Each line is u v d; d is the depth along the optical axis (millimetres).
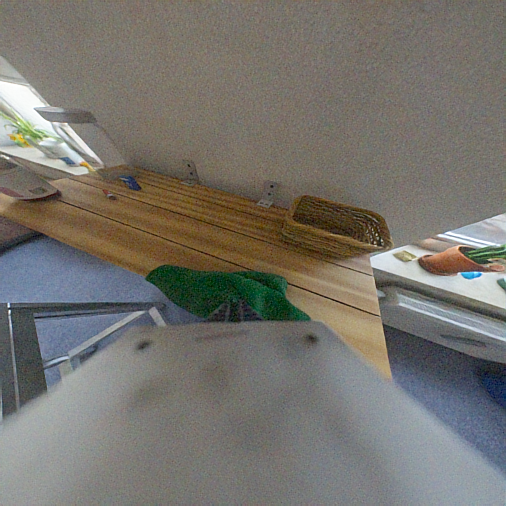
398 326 679
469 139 173
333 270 243
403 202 265
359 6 129
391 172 231
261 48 169
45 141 632
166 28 182
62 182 345
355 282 230
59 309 320
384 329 848
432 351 792
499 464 545
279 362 53
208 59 193
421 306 453
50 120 253
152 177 412
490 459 551
